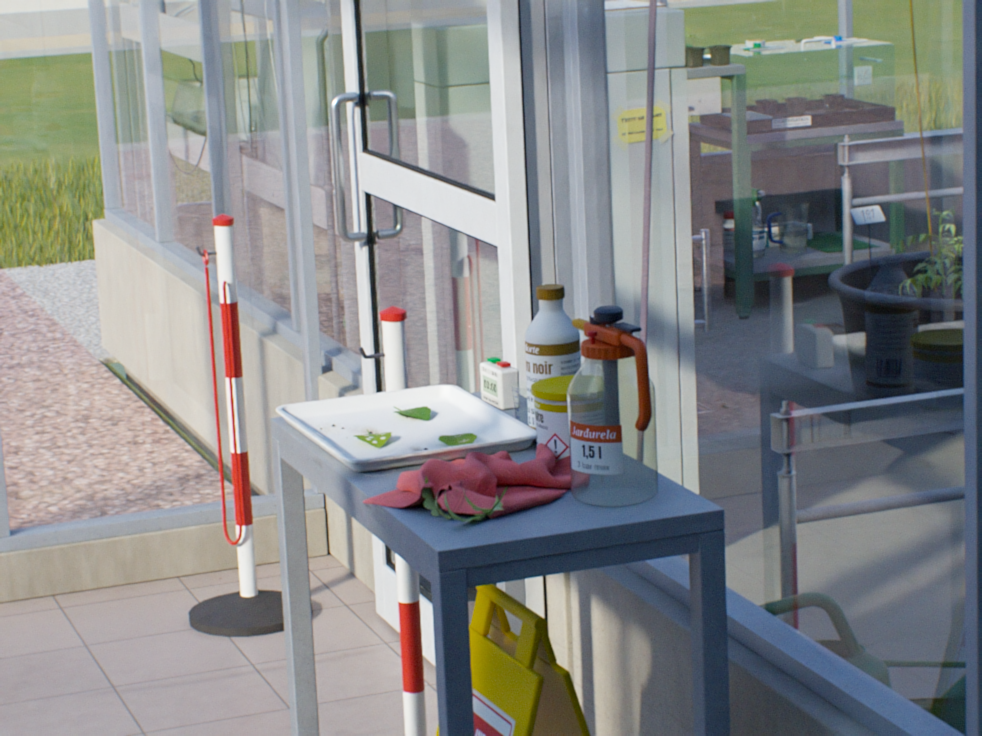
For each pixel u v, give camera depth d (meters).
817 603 4.375
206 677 5.299
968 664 3.305
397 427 4.007
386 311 4.353
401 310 4.358
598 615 4.438
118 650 5.501
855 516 6.260
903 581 5.727
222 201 7.093
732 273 8.909
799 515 4.778
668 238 5.761
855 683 3.678
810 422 4.781
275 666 5.348
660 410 5.838
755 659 3.904
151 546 5.973
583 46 4.356
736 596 4.104
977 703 3.296
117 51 8.448
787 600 4.367
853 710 3.630
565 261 4.580
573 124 4.414
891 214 9.000
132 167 8.540
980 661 3.283
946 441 6.942
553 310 3.835
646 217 4.334
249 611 5.600
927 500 4.868
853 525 6.184
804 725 3.686
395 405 4.151
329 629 5.575
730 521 6.266
